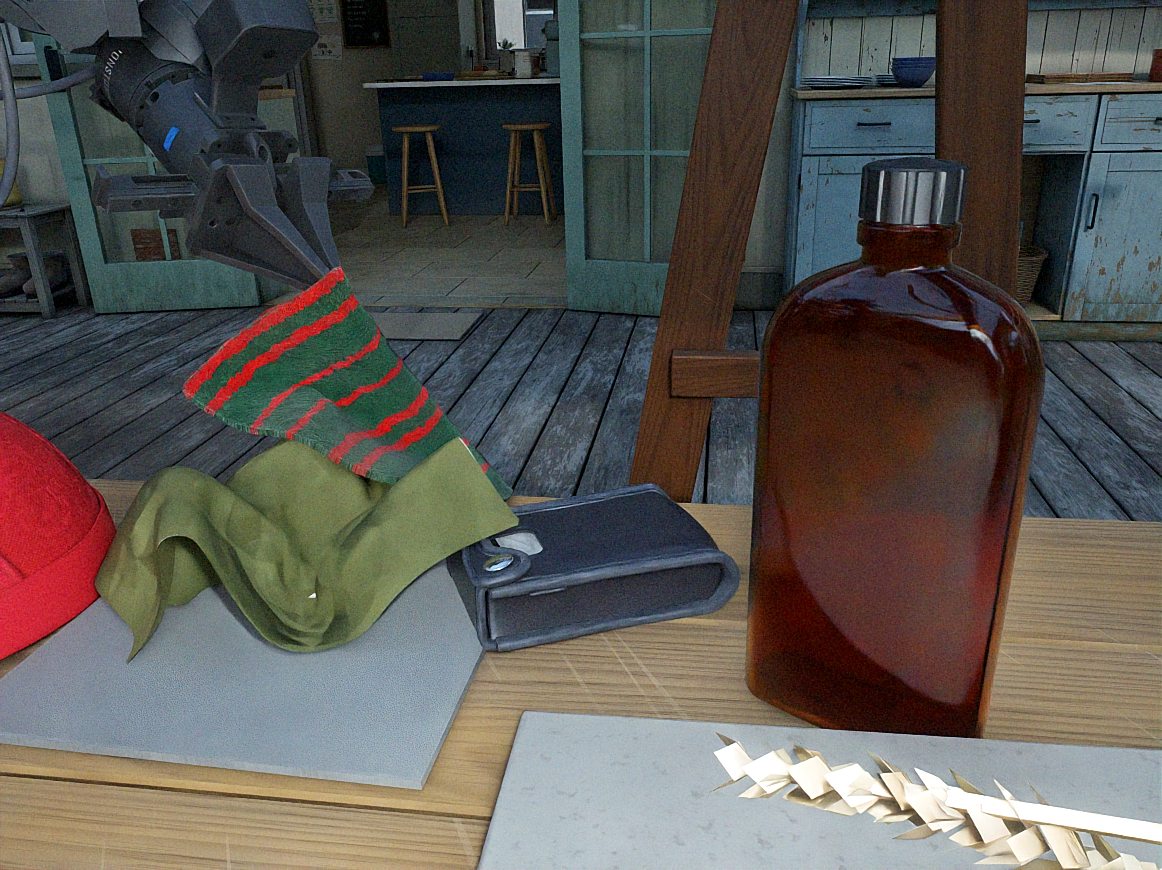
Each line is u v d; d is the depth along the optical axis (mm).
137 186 463
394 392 527
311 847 313
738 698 379
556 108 6280
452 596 450
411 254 5295
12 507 421
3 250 4327
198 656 409
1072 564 473
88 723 369
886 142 3193
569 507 471
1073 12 3335
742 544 501
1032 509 2146
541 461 2479
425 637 419
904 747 314
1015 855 89
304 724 365
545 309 4026
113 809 331
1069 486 2254
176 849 313
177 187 479
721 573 443
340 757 347
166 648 416
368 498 489
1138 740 350
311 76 8728
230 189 485
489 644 409
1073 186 3232
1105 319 3308
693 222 1448
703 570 442
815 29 3475
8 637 410
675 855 274
